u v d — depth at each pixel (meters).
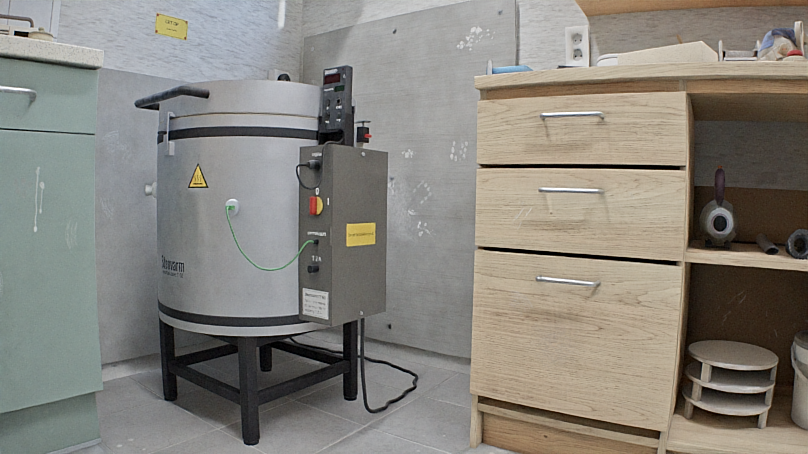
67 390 1.046
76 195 1.059
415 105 1.975
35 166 0.968
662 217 1.007
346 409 1.550
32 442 1.012
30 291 0.970
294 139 1.281
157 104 1.351
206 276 1.250
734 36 1.342
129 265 1.667
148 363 1.756
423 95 1.952
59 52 0.974
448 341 1.934
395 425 1.446
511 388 1.219
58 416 1.076
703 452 0.977
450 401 1.636
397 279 2.055
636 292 1.044
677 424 1.106
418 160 1.977
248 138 1.234
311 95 1.304
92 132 1.083
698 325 1.442
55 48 0.965
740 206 1.358
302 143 1.296
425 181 1.963
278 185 1.267
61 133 1.032
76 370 1.067
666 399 1.009
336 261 1.256
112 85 1.565
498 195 1.222
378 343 2.144
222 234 1.240
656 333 1.021
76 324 1.069
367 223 1.353
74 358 1.063
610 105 1.059
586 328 1.111
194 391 1.606
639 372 1.043
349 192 1.285
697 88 0.966
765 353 1.090
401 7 2.030
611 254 1.074
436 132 1.927
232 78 2.043
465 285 1.884
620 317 1.066
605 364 1.087
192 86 1.234
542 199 1.160
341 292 1.278
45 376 0.999
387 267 2.081
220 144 1.227
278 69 2.257
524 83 1.160
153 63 1.724
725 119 1.359
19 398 0.941
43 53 0.942
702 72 0.933
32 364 0.972
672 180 0.992
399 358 2.087
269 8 2.179
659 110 0.999
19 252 0.945
